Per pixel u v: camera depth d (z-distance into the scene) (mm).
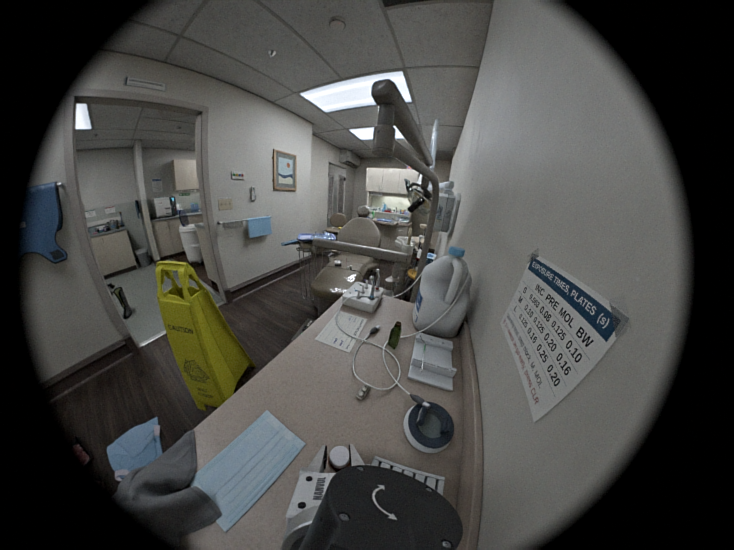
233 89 1163
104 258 1626
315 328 480
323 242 1340
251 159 1660
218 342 785
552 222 179
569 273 137
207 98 1007
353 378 343
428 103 1481
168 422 597
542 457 79
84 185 1218
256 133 1594
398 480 56
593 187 102
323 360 381
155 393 714
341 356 397
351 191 4655
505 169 371
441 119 1774
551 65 117
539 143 205
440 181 3760
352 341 444
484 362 293
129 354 856
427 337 448
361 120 2134
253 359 1202
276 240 2333
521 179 281
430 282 480
